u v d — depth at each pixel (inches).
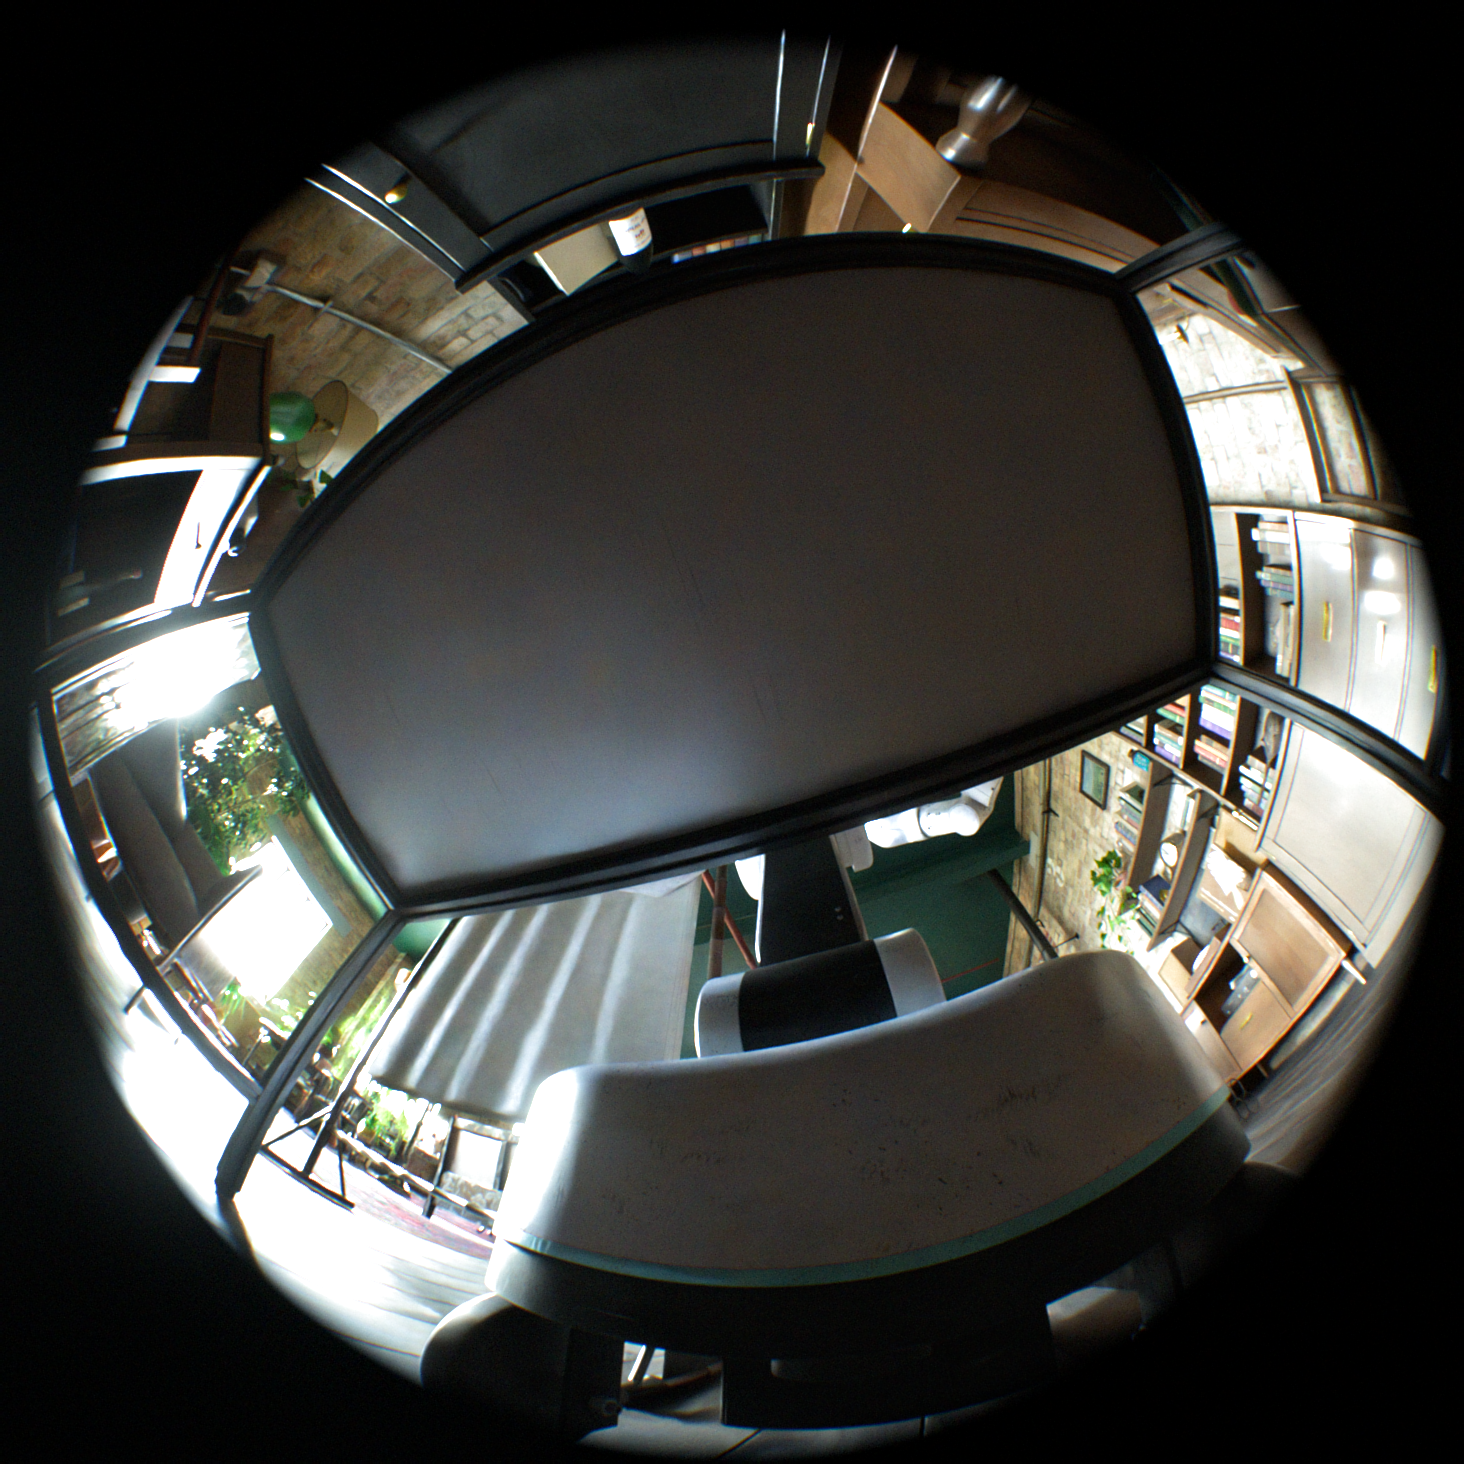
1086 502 14.43
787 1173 5.03
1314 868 15.74
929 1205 3.60
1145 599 15.97
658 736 19.53
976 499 15.06
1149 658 17.24
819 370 13.18
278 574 14.21
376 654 17.82
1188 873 51.90
